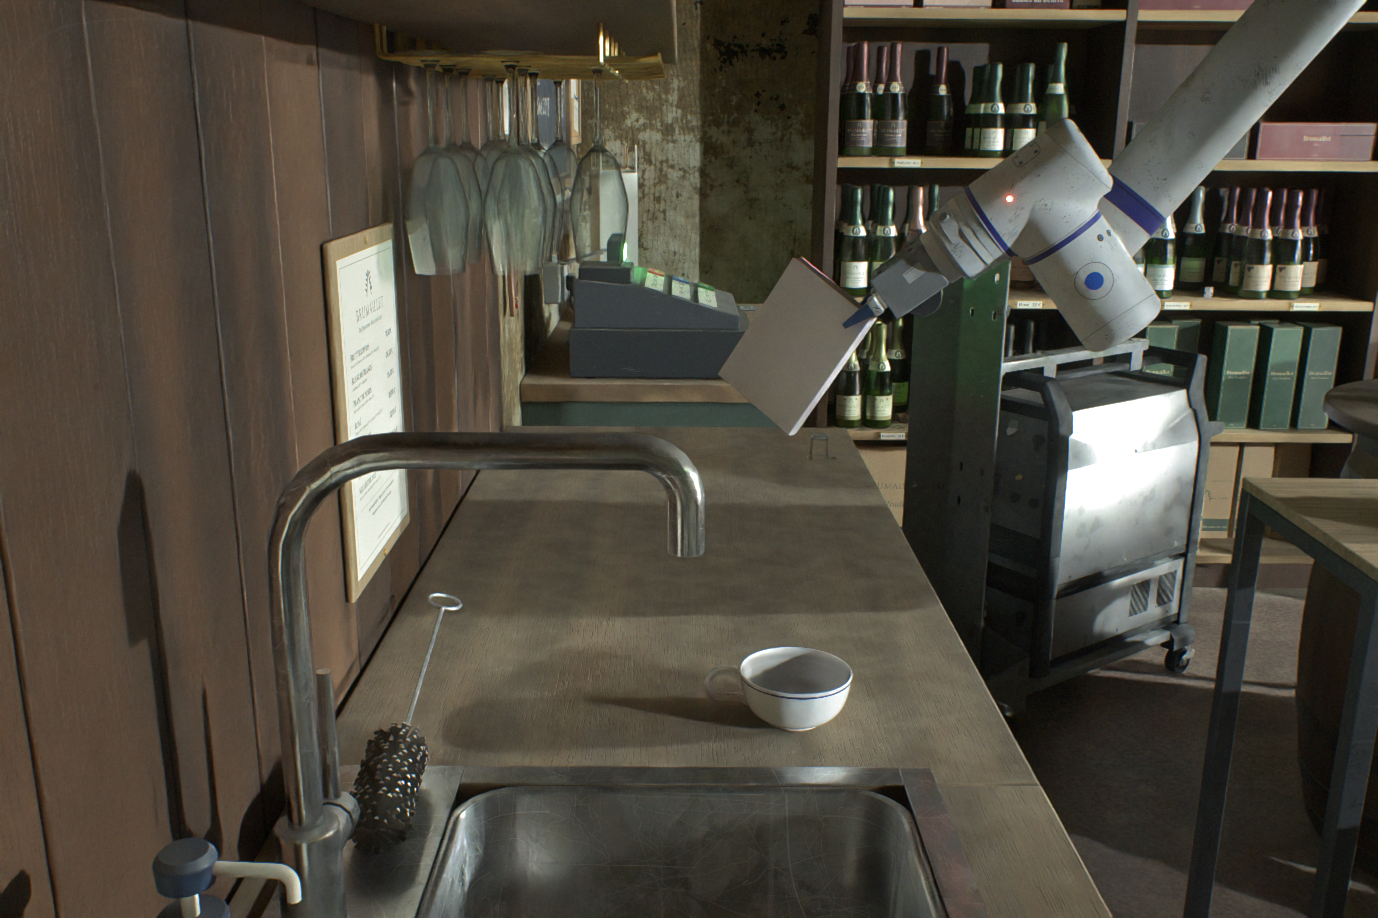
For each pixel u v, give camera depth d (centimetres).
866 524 161.6
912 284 146.1
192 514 77.0
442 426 158.4
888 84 353.0
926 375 288.3
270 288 91.1
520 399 250.1
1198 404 313.5
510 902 98.4
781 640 125.0
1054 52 351.7
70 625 61.4
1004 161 141.2
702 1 373.6
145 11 69.8
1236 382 378.5
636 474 183.7
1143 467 303.2
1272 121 383.1
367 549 116.8
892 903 95.0
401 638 124.7
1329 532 154.6
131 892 68.5
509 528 158.8
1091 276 139.0
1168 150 147.5
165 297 72.7
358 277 112.9
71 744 61.6
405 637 125.0
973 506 290.0
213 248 79.9
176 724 74.7
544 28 119.9
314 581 102.9
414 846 88.6
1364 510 163.7
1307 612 251.3
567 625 128.3
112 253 66.0
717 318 248.3
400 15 106.5
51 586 59.5
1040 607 291.1
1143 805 266.6
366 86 119.0
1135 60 377.9
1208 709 311.0
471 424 180.0
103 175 64.9
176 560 74.6
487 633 126.1
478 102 185.1
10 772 56.1
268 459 90.9
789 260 394.7
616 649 122.6
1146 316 139.7
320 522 104.6
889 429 378.3
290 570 70.3
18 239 56.3
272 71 91.6
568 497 172.1
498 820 96.5
